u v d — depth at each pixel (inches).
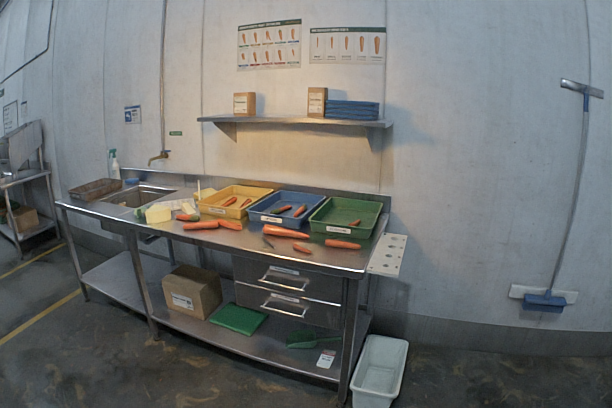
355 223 61.72
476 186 63.18
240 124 77.38
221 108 77.78
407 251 72.99
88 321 78.46
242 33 69.54
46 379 53.26
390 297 78.08
